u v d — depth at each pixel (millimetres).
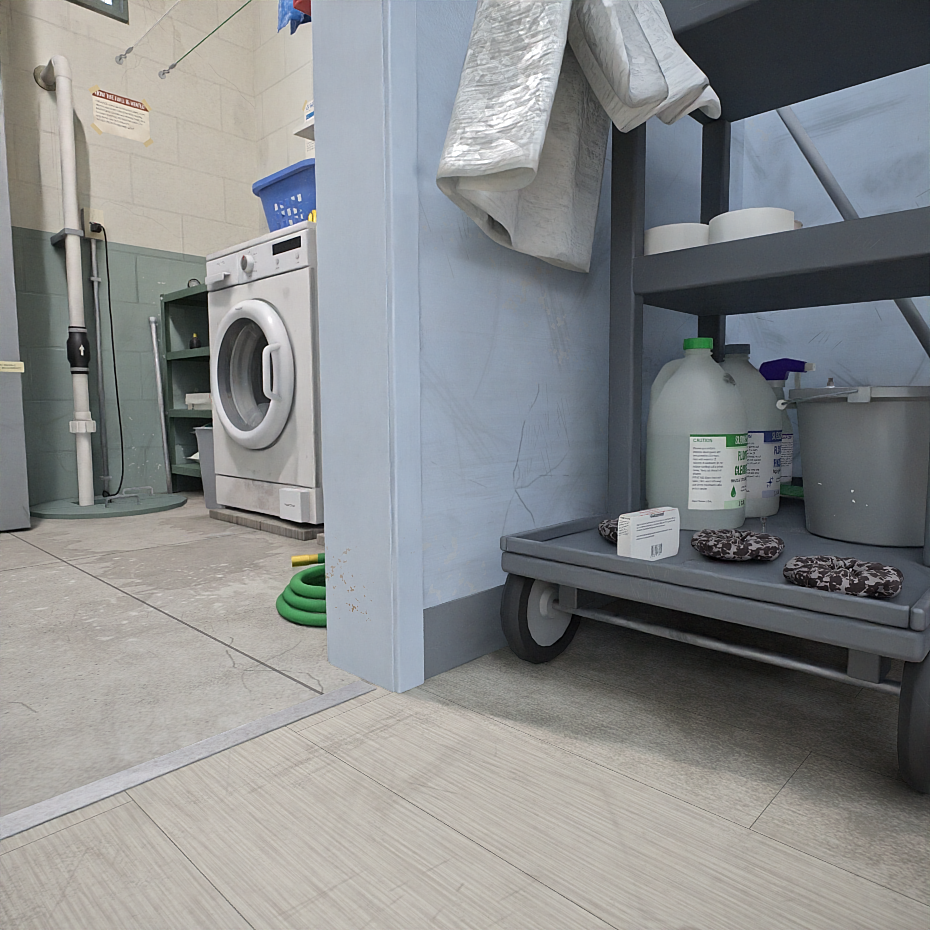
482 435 977
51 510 2316
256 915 494
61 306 2584
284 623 1155
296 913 496
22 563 1611
